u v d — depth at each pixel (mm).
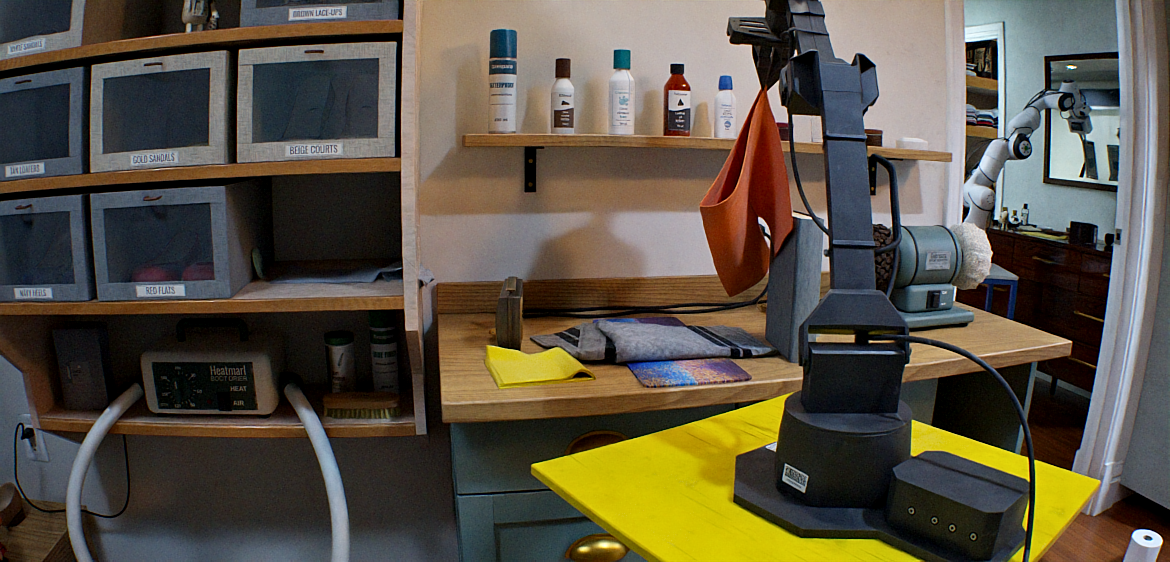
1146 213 1802
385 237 1318
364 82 1196
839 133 665
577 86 1352
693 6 1375
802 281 1042
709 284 1465
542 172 1365
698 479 662
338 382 1229
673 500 621
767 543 540
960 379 1442
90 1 820
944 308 1272
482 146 1204
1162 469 1810
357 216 1299
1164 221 1852
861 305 612
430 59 1280
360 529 1400
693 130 1419
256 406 1112
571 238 1400
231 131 933
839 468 570
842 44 1463
